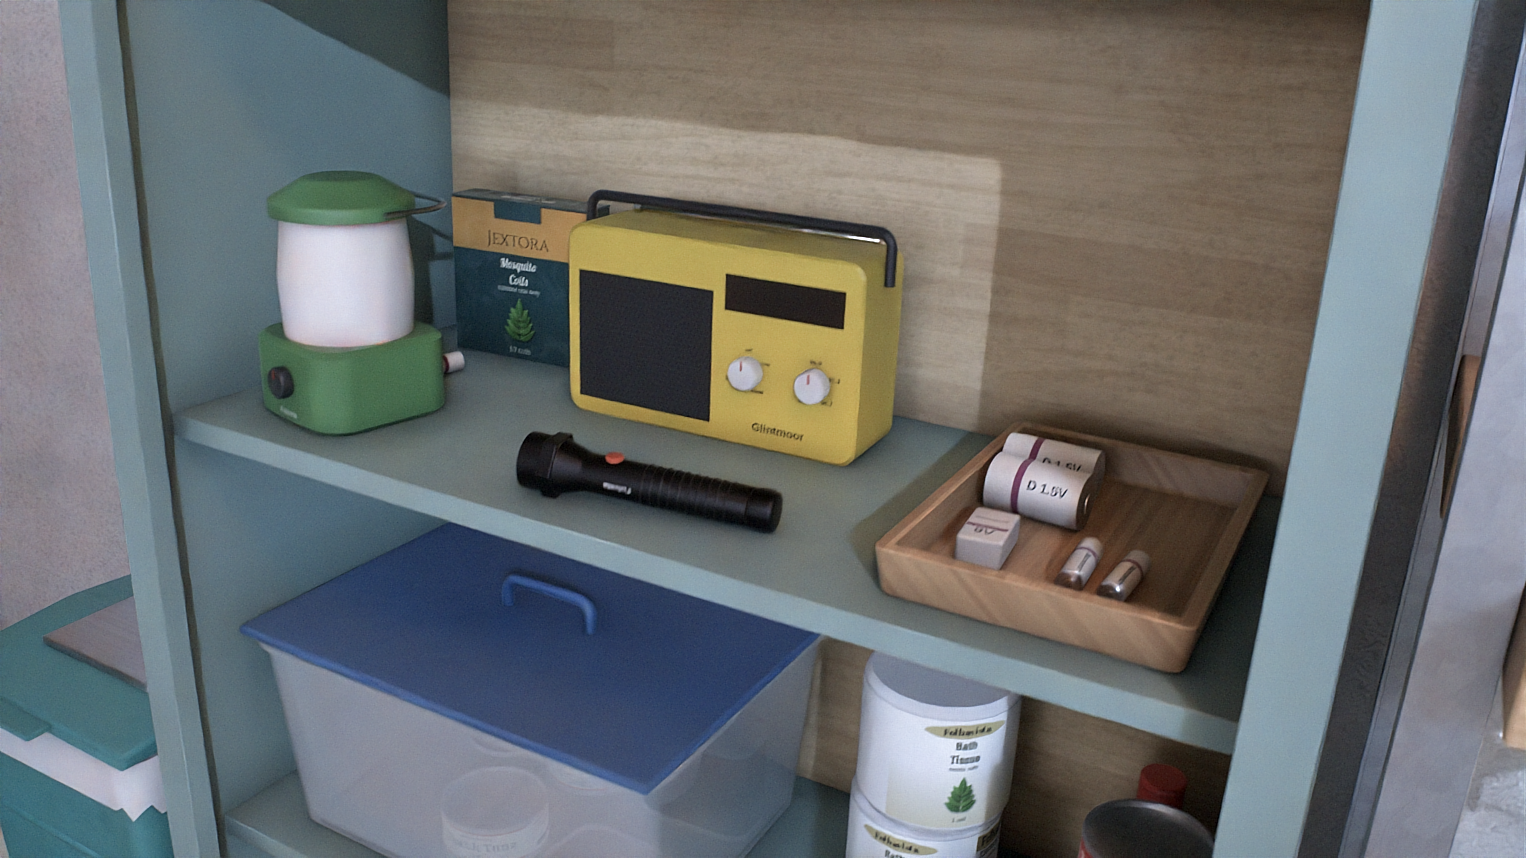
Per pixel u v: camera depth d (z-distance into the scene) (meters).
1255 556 0.749
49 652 1.173
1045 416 0.906
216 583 0.965
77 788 1.096
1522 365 0.426
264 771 1.045
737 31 0.940
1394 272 0.458
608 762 0.809
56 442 1.551
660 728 0.848
